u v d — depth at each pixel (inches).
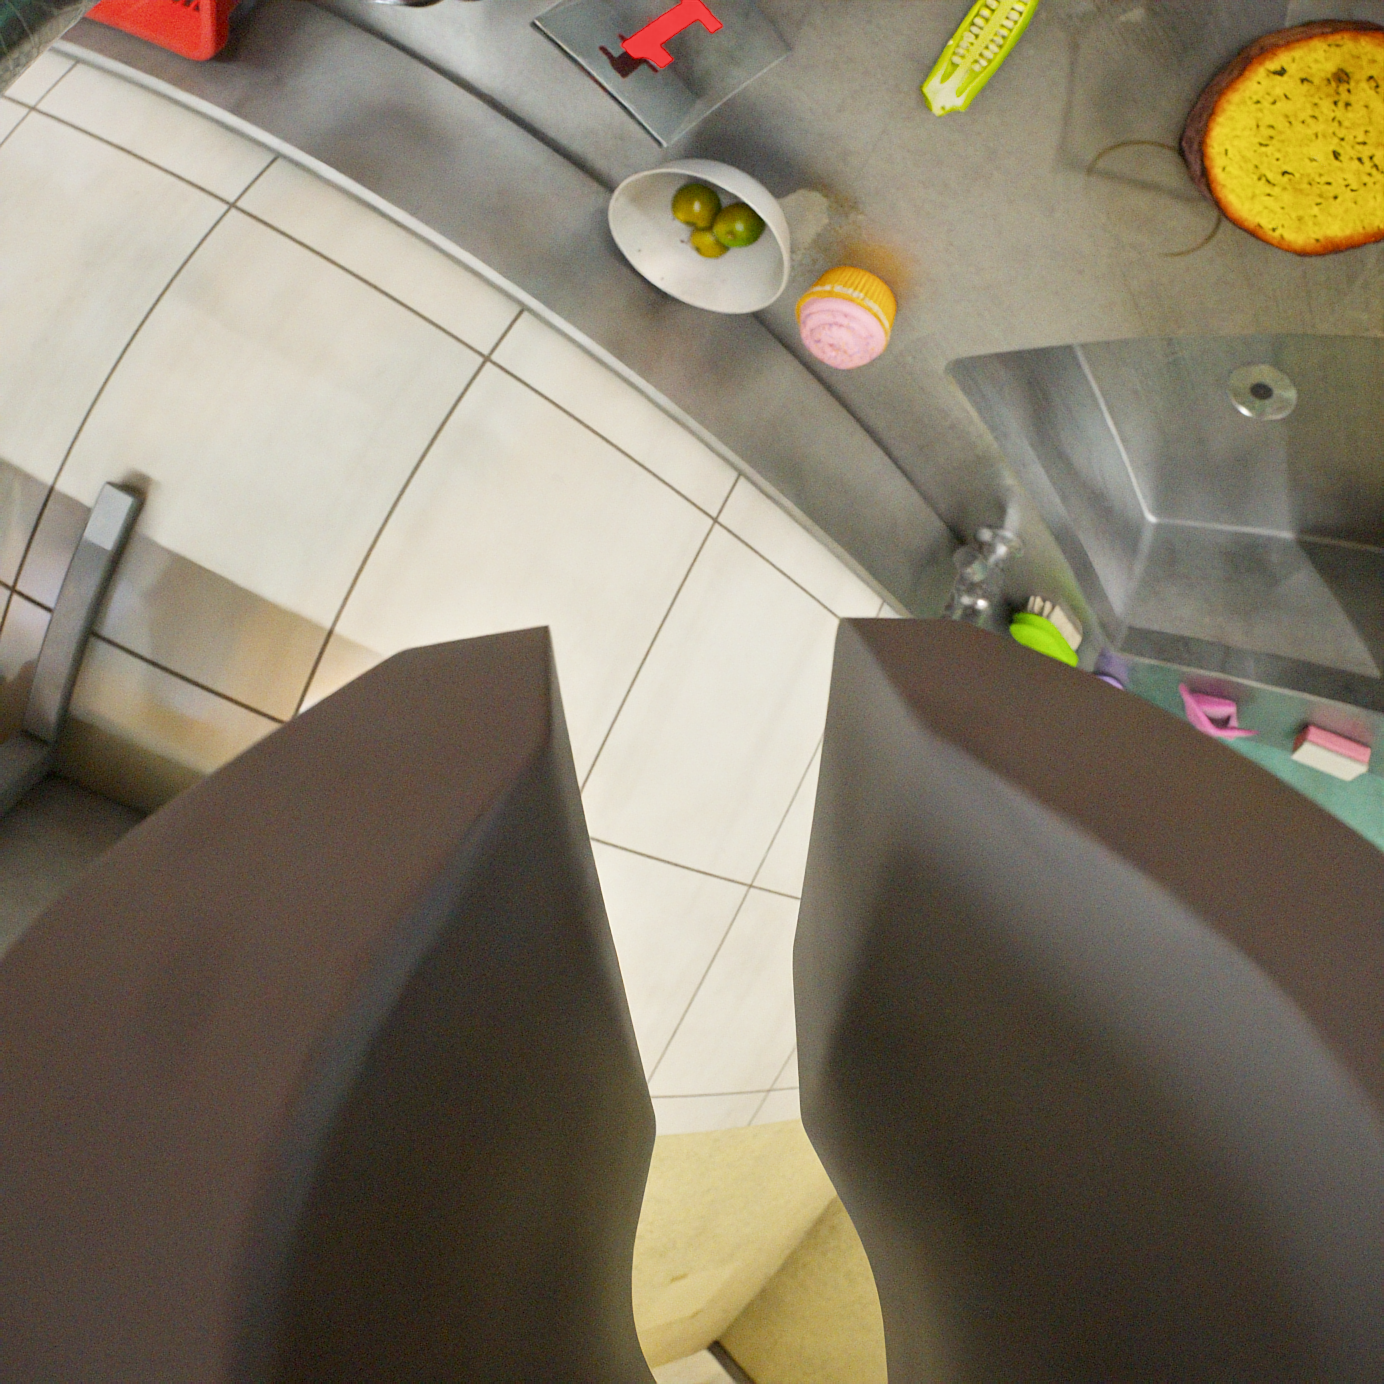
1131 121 5.61
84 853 7.34
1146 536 26.01
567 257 12.54
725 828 20.48
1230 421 17.46
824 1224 34.17
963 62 5.85
